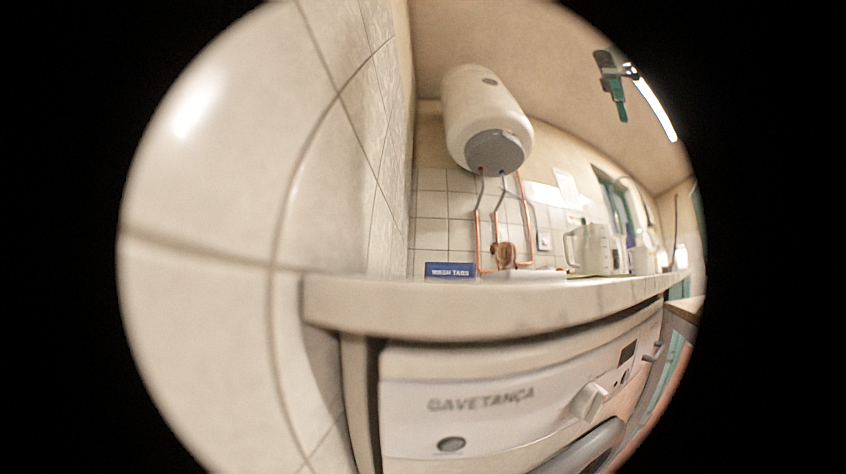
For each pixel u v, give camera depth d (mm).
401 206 501
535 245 687
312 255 101
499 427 79
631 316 78
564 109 609
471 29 279
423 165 801
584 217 682
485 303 75
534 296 73
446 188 765
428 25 297
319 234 108
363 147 167
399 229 483
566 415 69
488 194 745
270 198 60
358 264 187
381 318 78
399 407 91
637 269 163
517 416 80
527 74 482
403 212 553
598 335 84
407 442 83
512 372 91
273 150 53
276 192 63
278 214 67
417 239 733
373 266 246
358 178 167
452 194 757
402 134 428
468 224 728
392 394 93
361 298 80
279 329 67
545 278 160
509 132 399
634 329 72
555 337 104
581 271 264
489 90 388
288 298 77
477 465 72
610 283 67
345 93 98
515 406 82
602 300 66
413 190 775
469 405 87
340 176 128
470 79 430
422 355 103
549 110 699
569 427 65
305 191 87
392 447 82
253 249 53
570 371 81
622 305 61
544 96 597
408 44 347
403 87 380
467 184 761
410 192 764
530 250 667
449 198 755
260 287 57
